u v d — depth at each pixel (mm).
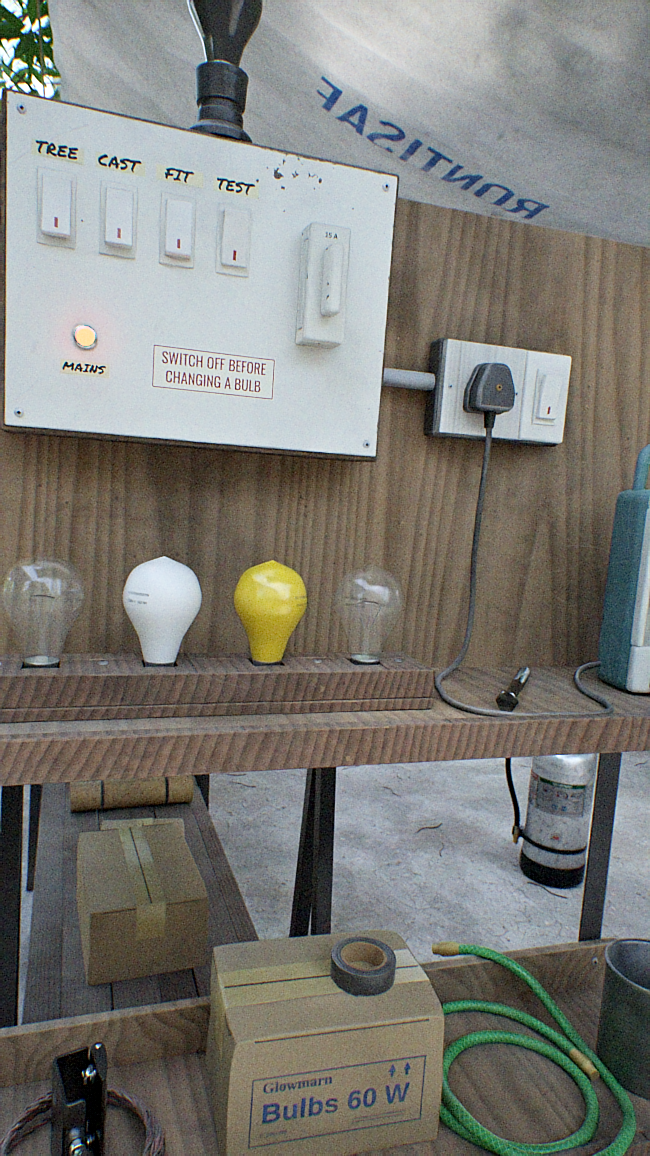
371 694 620
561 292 779
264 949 745
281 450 656
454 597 790
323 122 2344
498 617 810
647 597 716
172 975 1335
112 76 2752
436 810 2684
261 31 2079
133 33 2547
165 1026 757
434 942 1905
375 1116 669
